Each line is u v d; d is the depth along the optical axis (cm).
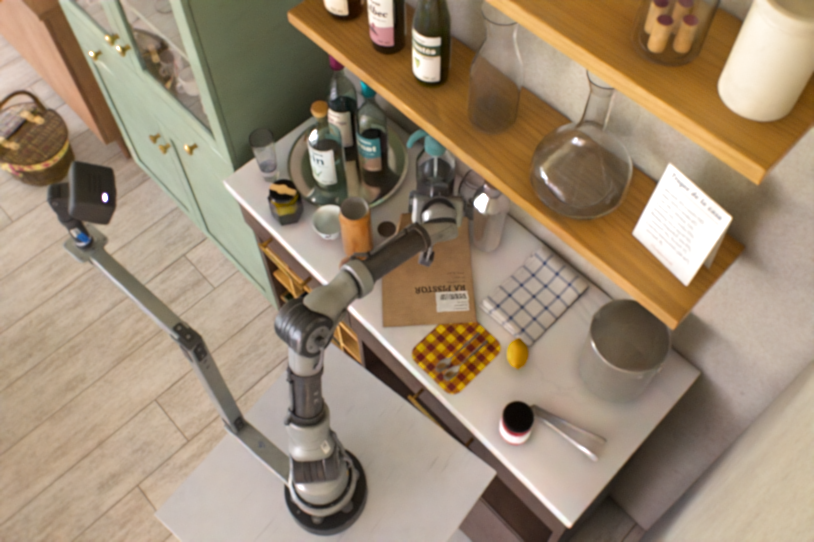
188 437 257.5
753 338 146.6
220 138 198.5
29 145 322.7
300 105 211.2
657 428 195.7
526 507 193.2
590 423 159.5
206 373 131.8
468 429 167.5
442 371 165.8
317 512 145.7
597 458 154.3
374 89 156.9
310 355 118.7
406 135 201.2
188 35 169.7
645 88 100.9
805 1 86.6
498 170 142.4
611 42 105.4
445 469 159.9
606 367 150.9
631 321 162.6
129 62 222.5
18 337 277.7
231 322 280.2
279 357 272.7
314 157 182.3
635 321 161.9
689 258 126.1
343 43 160.5
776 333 140.9
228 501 156.7
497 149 145.1
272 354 273.3
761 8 87.9
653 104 100.9
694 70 102.5
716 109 98.8
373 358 212.1
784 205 121.8
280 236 184.8
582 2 109.8
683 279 129.1
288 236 184.7
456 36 161.1
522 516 192.0
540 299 174.4
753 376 153.5
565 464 155.0
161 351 274.3
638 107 133.3
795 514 49.0
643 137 136.8
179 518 155.0
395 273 177.9
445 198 140.1
